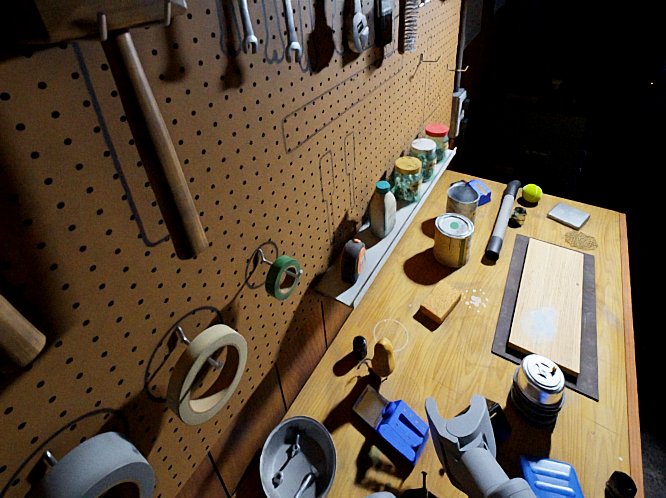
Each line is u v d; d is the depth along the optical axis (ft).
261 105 1.641
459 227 3.576
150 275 1.330
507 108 6.204
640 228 7.694
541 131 6.042
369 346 2.997
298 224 2.102
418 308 3.263
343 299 2.305
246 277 1.799
